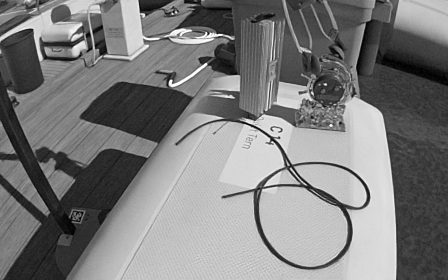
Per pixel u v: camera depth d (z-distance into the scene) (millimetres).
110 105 1836
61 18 2617
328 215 450
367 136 611
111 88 2005
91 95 1943
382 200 493
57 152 1492
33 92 1891
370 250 401
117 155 1476
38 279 918
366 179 513
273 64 555
